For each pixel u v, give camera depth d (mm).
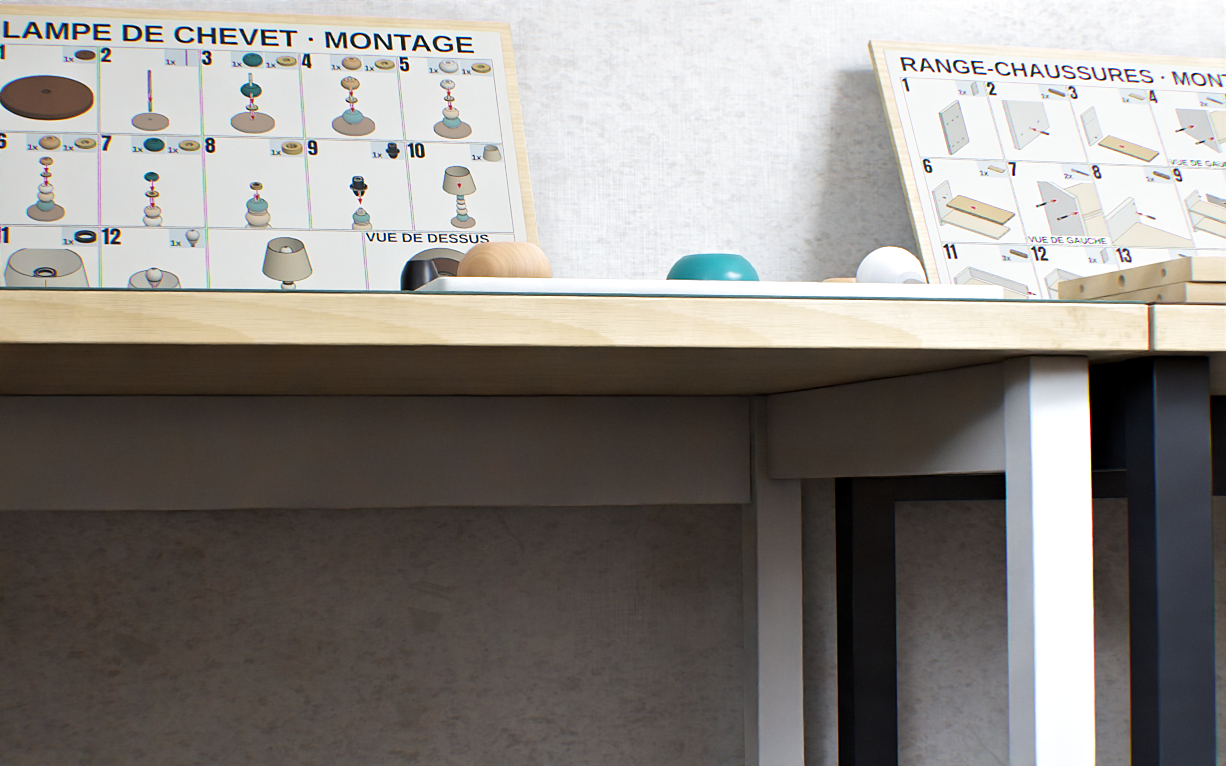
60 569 1789
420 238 1738
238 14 1814
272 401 1758
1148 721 1363
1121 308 1314
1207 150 1982
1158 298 1407
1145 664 1368
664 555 1921
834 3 1991
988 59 1978
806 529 1956
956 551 1991
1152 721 1358
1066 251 1881
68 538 1792
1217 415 1974
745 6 1969
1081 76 1994
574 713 1893
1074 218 1902
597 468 1823
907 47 1964
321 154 1758
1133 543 1385
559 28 1923
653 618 1915
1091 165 1940
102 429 1723
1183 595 1358
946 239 1857
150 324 1167
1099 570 2027
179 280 1668
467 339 1211
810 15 1984
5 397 1705
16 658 1776
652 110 1941
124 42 1773
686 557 1926
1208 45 2088
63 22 1770
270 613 1831
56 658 1784
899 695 1970
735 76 1963
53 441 1712
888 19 2004
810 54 1982
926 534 1985
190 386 1614
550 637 1891
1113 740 2022
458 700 1868
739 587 1937
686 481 1842
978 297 1382
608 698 1901
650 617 1915
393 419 1782
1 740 1769
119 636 1799
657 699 1912
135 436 1729
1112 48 2061
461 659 1870
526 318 1220
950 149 1911
